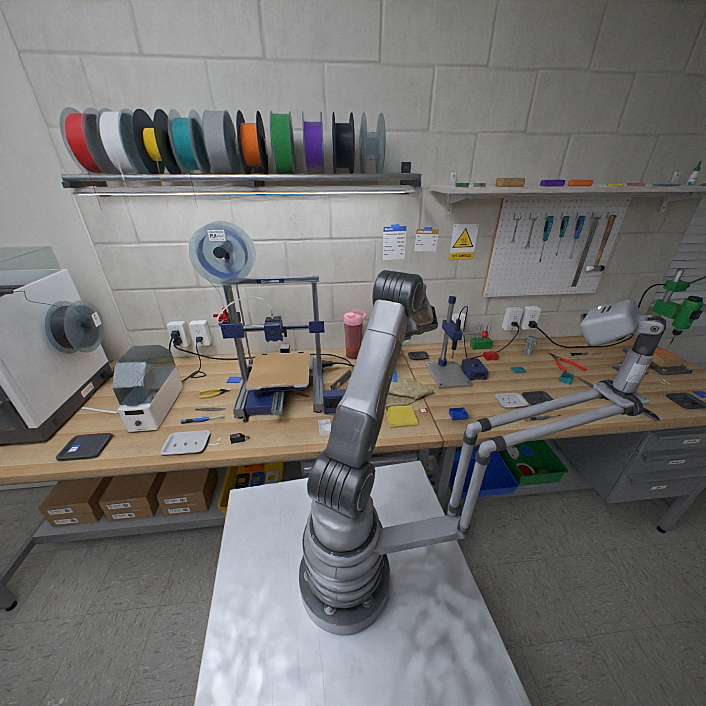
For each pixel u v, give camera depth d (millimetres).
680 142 1400
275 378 1271
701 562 1594
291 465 1887
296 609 692
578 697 1190
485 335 1365
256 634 656
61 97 1112
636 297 1765
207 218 1345
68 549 1645
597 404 1319
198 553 1628
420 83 1201
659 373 1513
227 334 1232
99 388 1409
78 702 1177
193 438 1148
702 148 1422
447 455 1228
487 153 1340
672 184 1317
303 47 1117
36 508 1840
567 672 1248
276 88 1163
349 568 589
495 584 1510
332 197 1357
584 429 1195
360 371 569
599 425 1212
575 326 1815
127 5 1023
